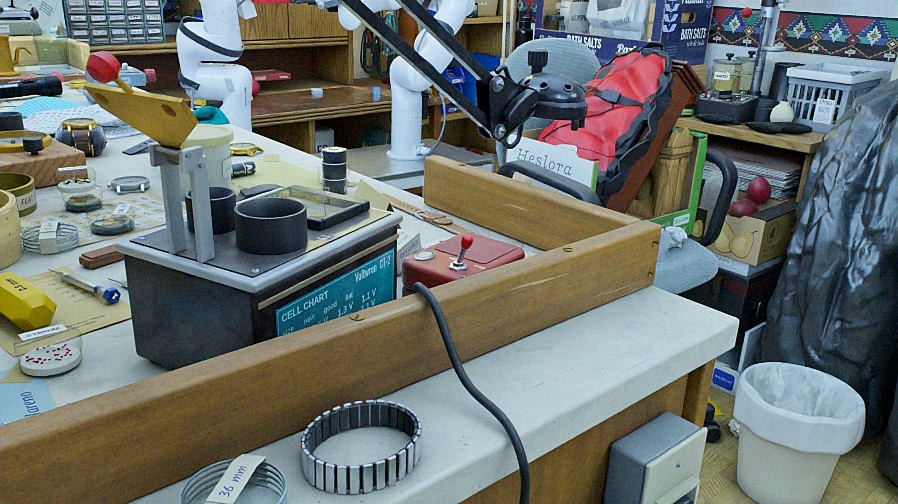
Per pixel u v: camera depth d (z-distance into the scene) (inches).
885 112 70.80
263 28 103.80
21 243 24.59
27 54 61.16
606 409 18.35
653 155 74.73
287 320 16.74
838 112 87.03
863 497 70.83
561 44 78.22
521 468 15.73
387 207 25.94
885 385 78.33
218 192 18.56
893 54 90.85
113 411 13.02
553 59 77.38
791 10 98.49
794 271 75.22
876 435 80.38
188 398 13.90
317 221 18.33
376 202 26.71
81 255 24.66
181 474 14.30
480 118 26.07
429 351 17.89
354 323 16.29
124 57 102.90
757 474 68.33
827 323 72.98
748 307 84.41
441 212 30.19
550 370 18.78
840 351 72.73
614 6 103.03
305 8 107.07
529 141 71.91
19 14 62.83
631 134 69.38
